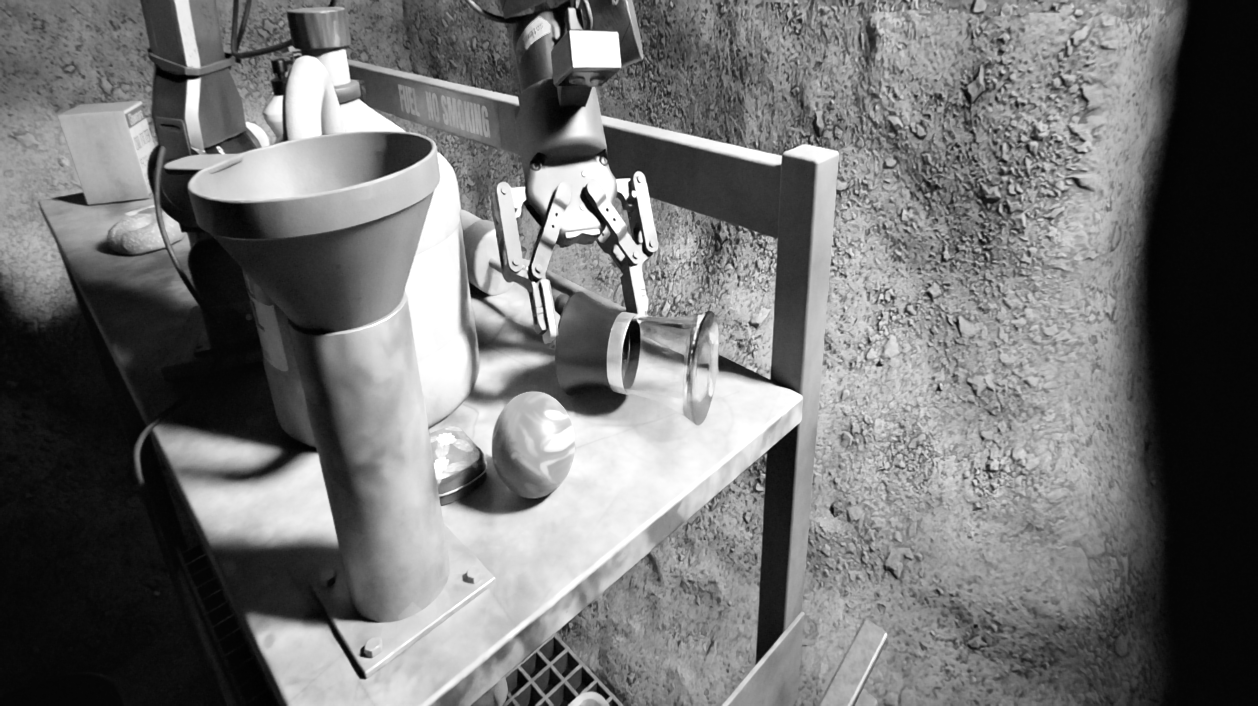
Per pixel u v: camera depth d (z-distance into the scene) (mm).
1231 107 1574
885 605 1066
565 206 547
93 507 1564
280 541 450
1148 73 924
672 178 635
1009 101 936
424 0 2015
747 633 1198
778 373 596
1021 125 930
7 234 1596
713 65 1322
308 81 412
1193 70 1164
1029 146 930
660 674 1289
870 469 1105
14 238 1601
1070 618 925
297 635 388
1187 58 1113
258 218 276
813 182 520
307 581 421
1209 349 1361
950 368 1051
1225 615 1164
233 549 445
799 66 1171
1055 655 941
